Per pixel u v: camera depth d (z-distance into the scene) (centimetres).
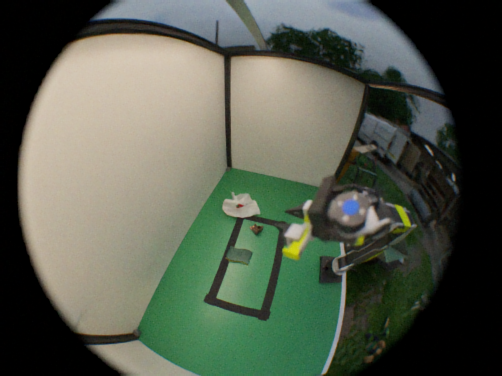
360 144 497.1
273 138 77.6
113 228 20.9
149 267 34.0
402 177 283.9
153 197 35.7
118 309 13.9
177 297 35.5
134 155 25.5
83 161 11.6
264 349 19.2
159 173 36.6
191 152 51.8
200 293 38.7
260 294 39.5
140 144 26.5
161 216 40.7
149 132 28.3
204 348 18.7
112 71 9.6
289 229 24.6
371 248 23.9
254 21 15.3
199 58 32.9
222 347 20.1
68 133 6.3
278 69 48.1
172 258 49.1
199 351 17.0
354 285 79.5
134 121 22.2
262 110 67.6
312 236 23.4
